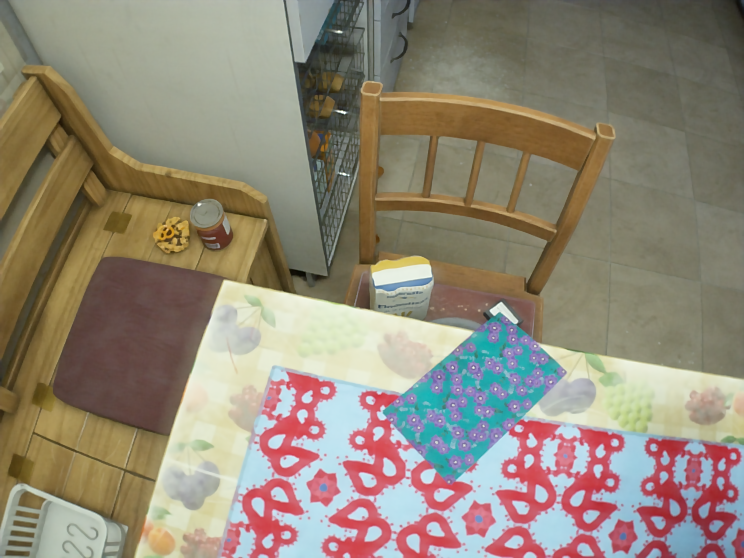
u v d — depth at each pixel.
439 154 1.840
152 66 0.902
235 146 1.073
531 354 0.741
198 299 1.061
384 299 0.931
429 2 2.233
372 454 0.683
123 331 1.028
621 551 0.611
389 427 0.699
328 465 0.676
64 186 1.044
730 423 0.682
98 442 0.961
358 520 0.644
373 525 0.641
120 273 1.089
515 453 0.679
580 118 1.922
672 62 2.097
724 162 1.842
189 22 0.794
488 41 2.113
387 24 1.451
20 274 0.950
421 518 0.644
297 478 0.668
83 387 0.976
